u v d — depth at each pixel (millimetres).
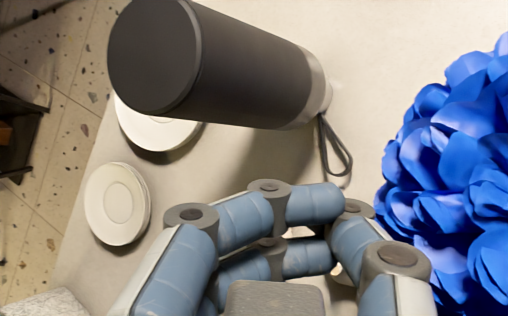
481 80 255
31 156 2151
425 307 115
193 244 121
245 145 533
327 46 481
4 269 2277
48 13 2068
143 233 616
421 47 434
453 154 239
